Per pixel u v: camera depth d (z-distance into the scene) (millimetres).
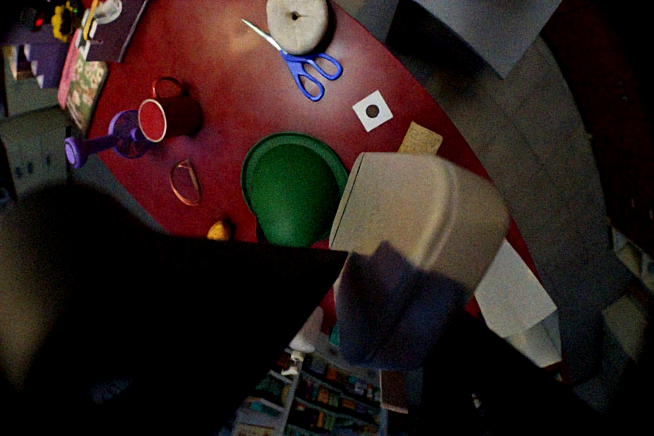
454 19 235
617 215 842
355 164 118
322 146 380
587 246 1176
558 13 484
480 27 228
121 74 382
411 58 995
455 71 975
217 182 473
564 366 570
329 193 381
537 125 960
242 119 390
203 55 340
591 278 1285
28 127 1279
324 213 369
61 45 331
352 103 338
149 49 345
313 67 322
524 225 1277
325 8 241
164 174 498
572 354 1854
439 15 238
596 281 1280
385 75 305
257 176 383
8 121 1087
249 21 298
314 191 355
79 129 473
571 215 1125
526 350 239
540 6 175
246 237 535
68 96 422
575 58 577
